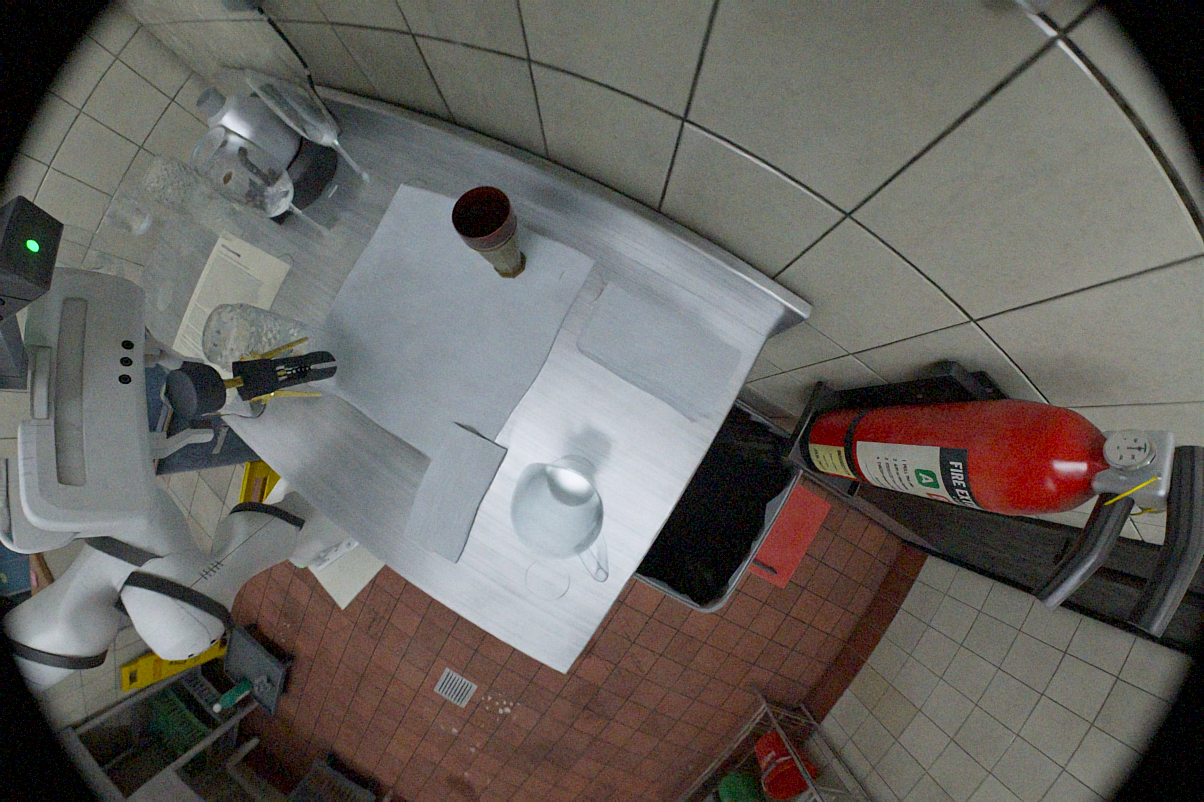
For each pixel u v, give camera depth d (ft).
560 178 1.039
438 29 0.647
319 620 4.065
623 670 4.040
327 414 1.302
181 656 0.685
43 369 0.242
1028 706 1.581
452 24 0.620
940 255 0.571
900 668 3.047
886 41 0.307
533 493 1.287
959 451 0.681
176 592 0.735
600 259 1.326
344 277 1.329
